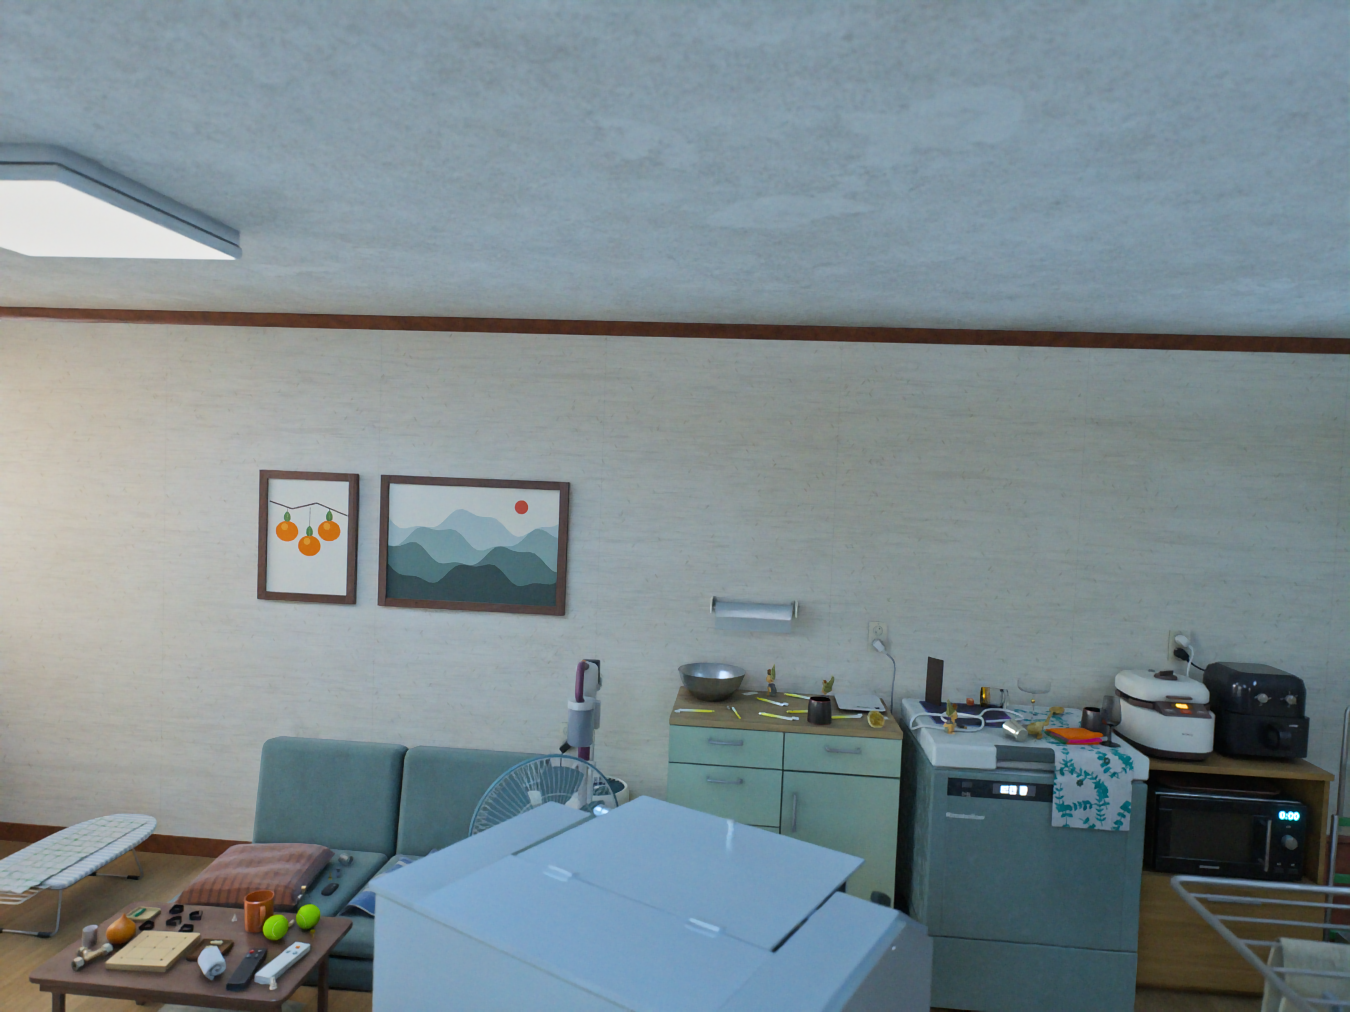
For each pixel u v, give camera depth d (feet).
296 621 11.675
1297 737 9.487
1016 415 10.733
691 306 9.851
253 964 7.633
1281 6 3.414
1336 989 4.727
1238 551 10.560
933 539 10.881
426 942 4.979
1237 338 10.320
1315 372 10.403
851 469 10.938
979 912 8.877
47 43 4.129
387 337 11.412
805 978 4.420
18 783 12.132
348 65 4.234
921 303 9.202
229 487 11.687
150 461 11.774
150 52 4.180
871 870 9.583
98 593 11.916
